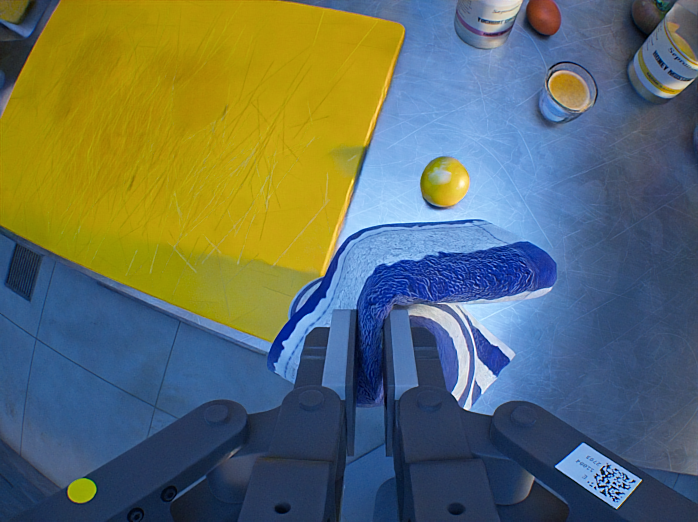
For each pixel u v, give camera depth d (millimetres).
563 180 494
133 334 1455
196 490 90
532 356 473
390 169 514
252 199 504
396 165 514
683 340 454
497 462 81
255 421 92
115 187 525
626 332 464
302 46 524
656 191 480
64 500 61
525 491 84
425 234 153
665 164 483
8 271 1547
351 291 139
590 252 480
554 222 489
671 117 489
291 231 495
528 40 520
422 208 505
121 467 71
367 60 514
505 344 477
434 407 87
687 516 53
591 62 508
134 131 533
